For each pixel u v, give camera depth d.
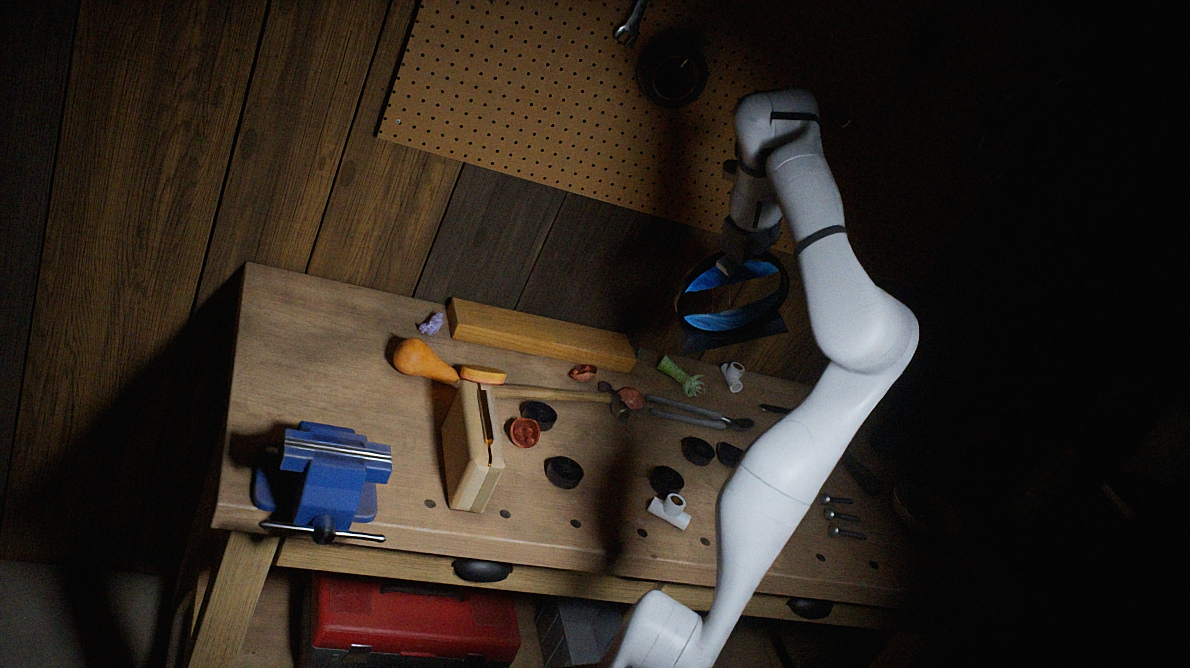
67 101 1.571
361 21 1.593
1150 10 1.881
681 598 1.743
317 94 1.650
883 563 1.816
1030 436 2.546
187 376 1.931
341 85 1.649
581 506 1.608
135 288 1.792
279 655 1.900
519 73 1.674
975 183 2.012
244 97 1.679
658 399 1.952
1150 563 1.991
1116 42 1.908
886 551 1.852
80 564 2.162
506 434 1.686
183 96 1.604
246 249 1.793
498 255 1.910
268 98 1.637
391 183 1.775
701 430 1.942
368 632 1.810
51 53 1.525
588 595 1.685
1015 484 2.289
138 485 2.064
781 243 2.002
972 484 2.205
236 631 1.541
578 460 1.706
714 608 1.087
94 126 1.603
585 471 1.688
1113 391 2.310
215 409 1.991
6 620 2.003
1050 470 2.054
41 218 1.678
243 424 1.456
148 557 2.194
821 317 1.044
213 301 1.843
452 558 1.559
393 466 1.510
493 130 1.726
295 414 1.518
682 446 1.869
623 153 1.806
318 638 1.788
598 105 1.739
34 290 1.757
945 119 1.905
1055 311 2.315
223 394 1.974
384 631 1.822
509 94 1.692
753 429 2.024
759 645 2.452
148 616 2.136
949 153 1.954
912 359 2.316
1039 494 2.076
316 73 1.628
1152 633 2.053
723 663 2.352
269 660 1.882
